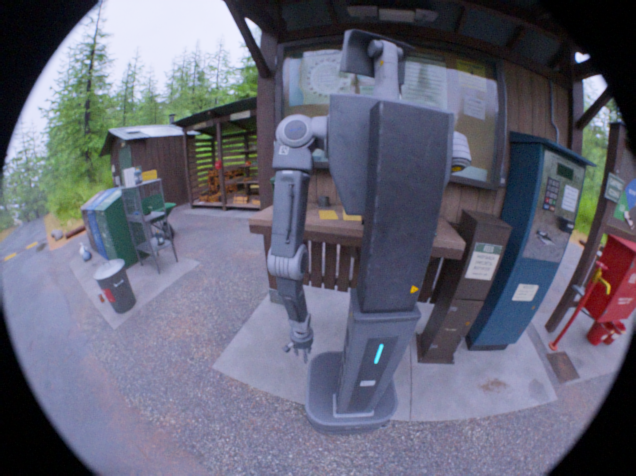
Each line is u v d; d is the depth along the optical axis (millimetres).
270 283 1716
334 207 1286
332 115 373
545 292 795
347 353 514
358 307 462
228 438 687
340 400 620
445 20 768
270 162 1296
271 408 911
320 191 1344
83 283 1577
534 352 942
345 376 538
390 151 305
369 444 703
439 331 1064
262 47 959
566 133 596
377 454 641
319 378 889
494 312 968
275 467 576
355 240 966
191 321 1481
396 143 299
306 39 857
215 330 1434
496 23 554
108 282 1191
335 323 1584
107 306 1370
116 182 3820
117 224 1862
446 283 1105
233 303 1758
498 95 686
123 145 3331
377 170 322
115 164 3743
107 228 1736
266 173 1335
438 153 300
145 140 3578
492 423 608
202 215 4336
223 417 802
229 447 637
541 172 602
